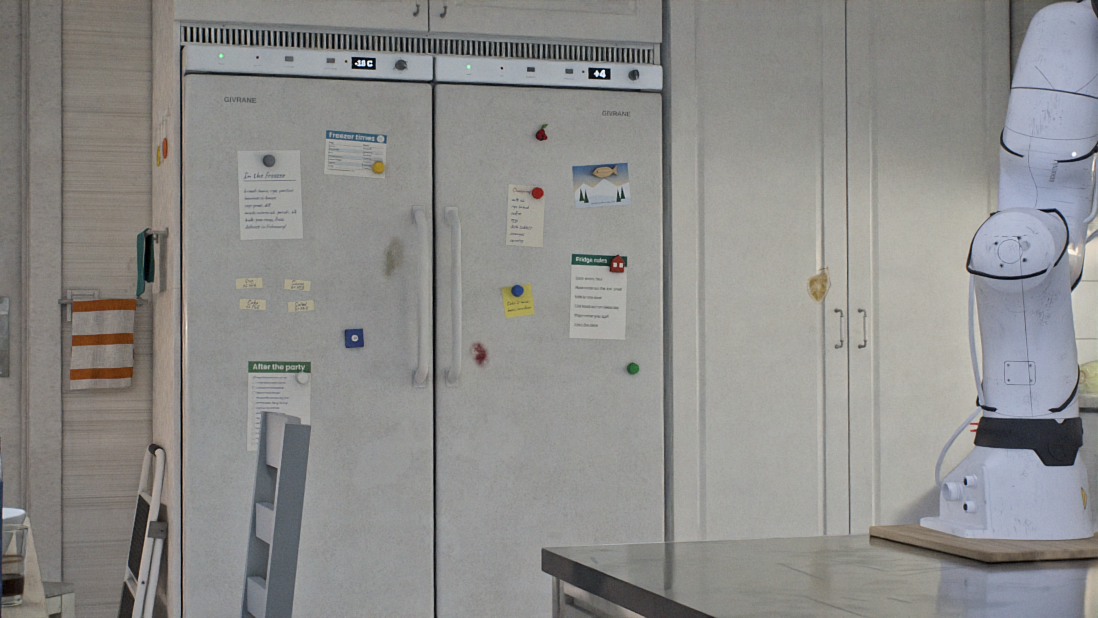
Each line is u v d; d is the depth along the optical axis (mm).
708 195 4504
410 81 4254
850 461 4613
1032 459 2027
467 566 4237
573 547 2065
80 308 4550
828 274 4602
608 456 4351
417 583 4199
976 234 2018
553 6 4390
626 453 4366
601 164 4359
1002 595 1668
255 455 4088
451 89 4246
